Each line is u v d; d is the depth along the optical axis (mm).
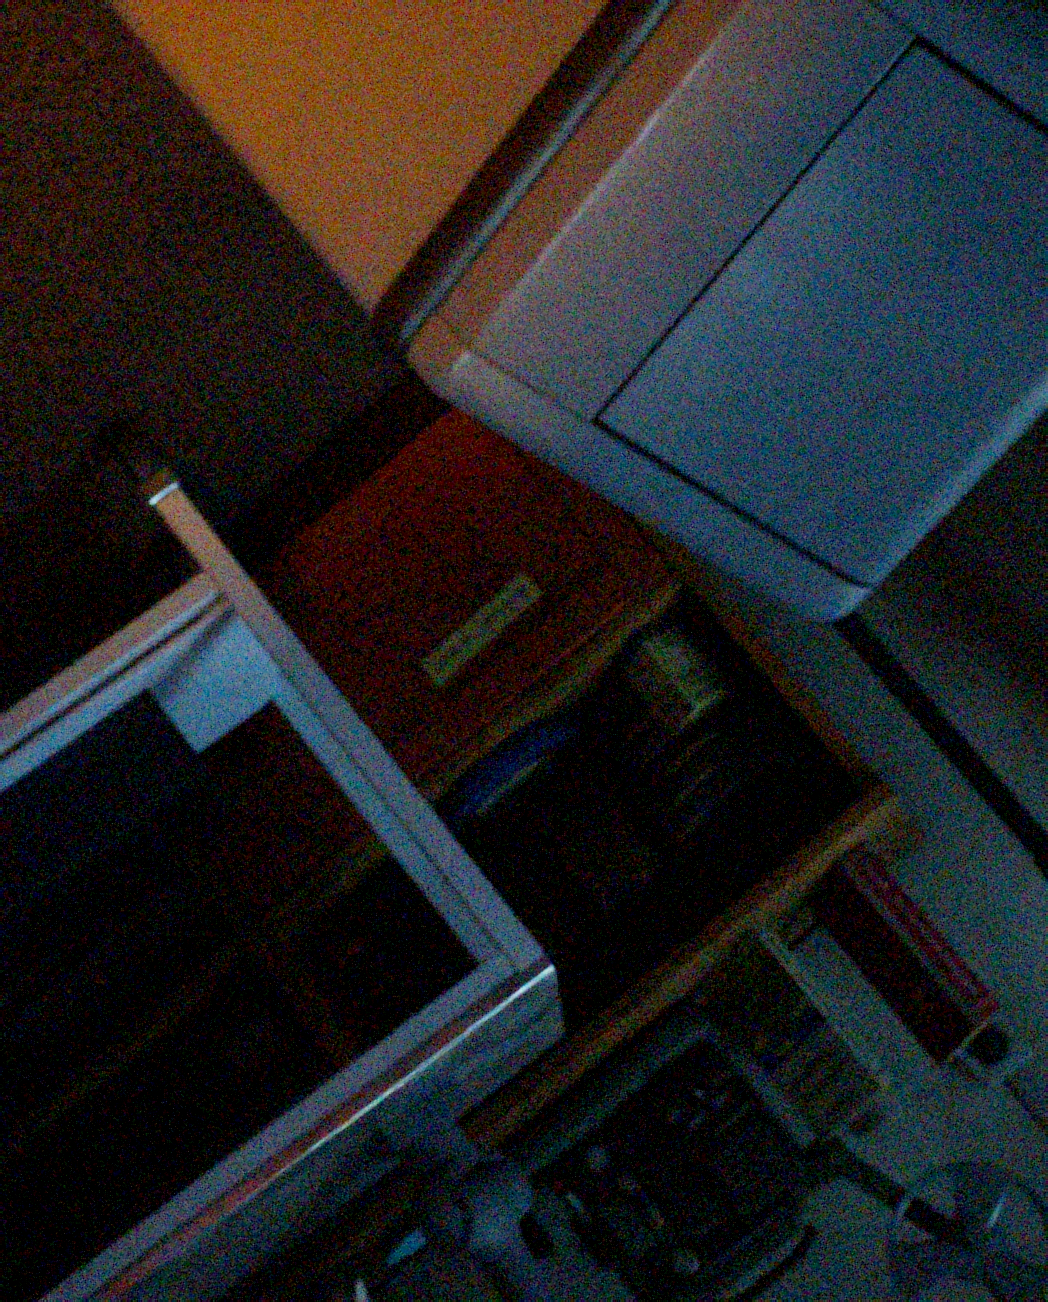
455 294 1411
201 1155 2937
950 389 1423
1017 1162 3104
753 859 3213
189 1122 3304
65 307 2473
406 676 2985
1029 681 3202
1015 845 3170
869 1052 2849
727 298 1393
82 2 2126
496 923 2539
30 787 2662
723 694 2957
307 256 2694
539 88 1368
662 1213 2929
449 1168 2585
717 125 1338
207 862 2991
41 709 2627
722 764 3034
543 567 2974
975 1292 3088
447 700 2966
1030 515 3238
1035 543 3230
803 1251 2982
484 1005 2514
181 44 1487
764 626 3284
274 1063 3025
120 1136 3036
